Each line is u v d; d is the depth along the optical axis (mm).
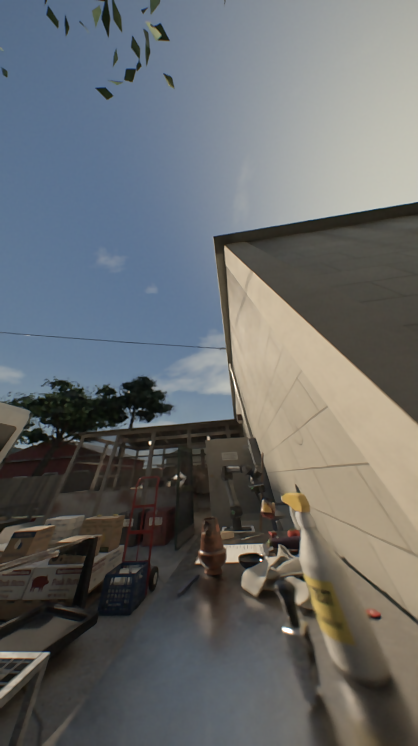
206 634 371
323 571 348
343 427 519
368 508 492
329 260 1070
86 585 1593
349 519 596
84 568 1694
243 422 4378
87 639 1382
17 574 1848
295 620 299
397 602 455
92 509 4302
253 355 1599
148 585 1926
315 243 1442
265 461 2152
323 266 1005
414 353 434
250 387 2148
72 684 1075
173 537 3674
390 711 236
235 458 3438
